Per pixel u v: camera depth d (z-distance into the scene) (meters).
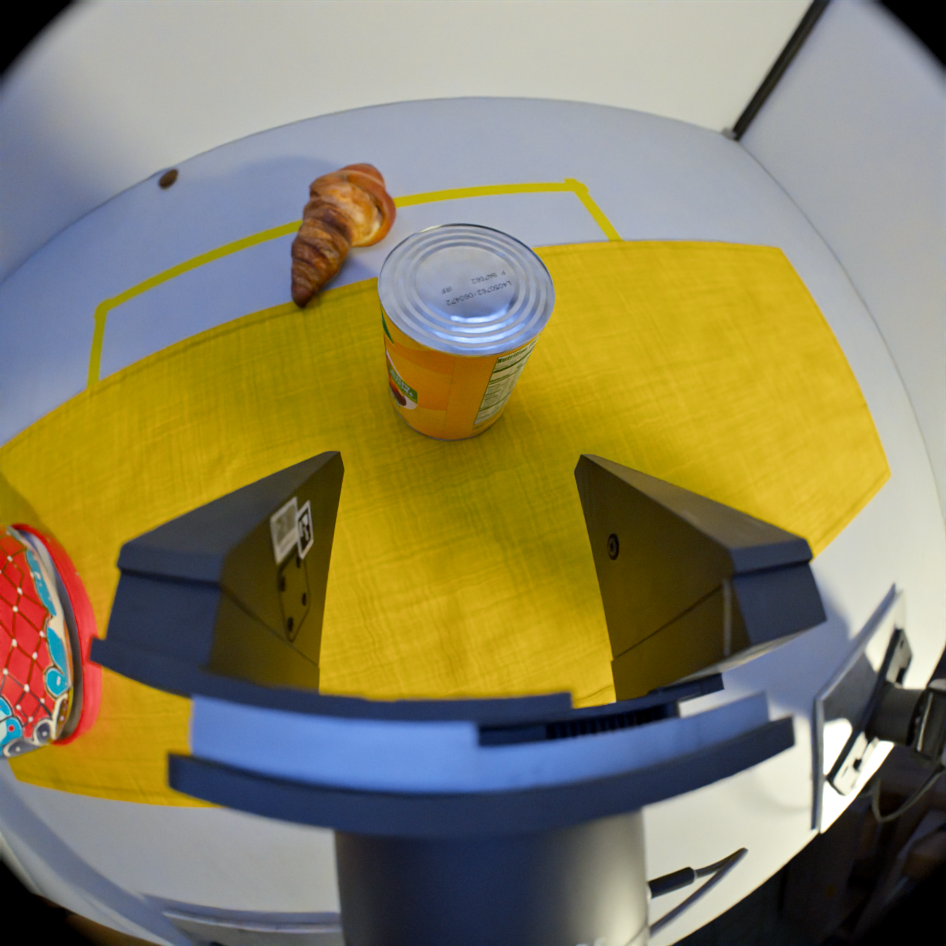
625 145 0.389
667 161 0.395
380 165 0.318
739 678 0.236
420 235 0.170
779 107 0.357
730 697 0.231
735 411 0.292
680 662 0.078
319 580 0.115
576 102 0.413
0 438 0.195
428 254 0.167
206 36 0.163
